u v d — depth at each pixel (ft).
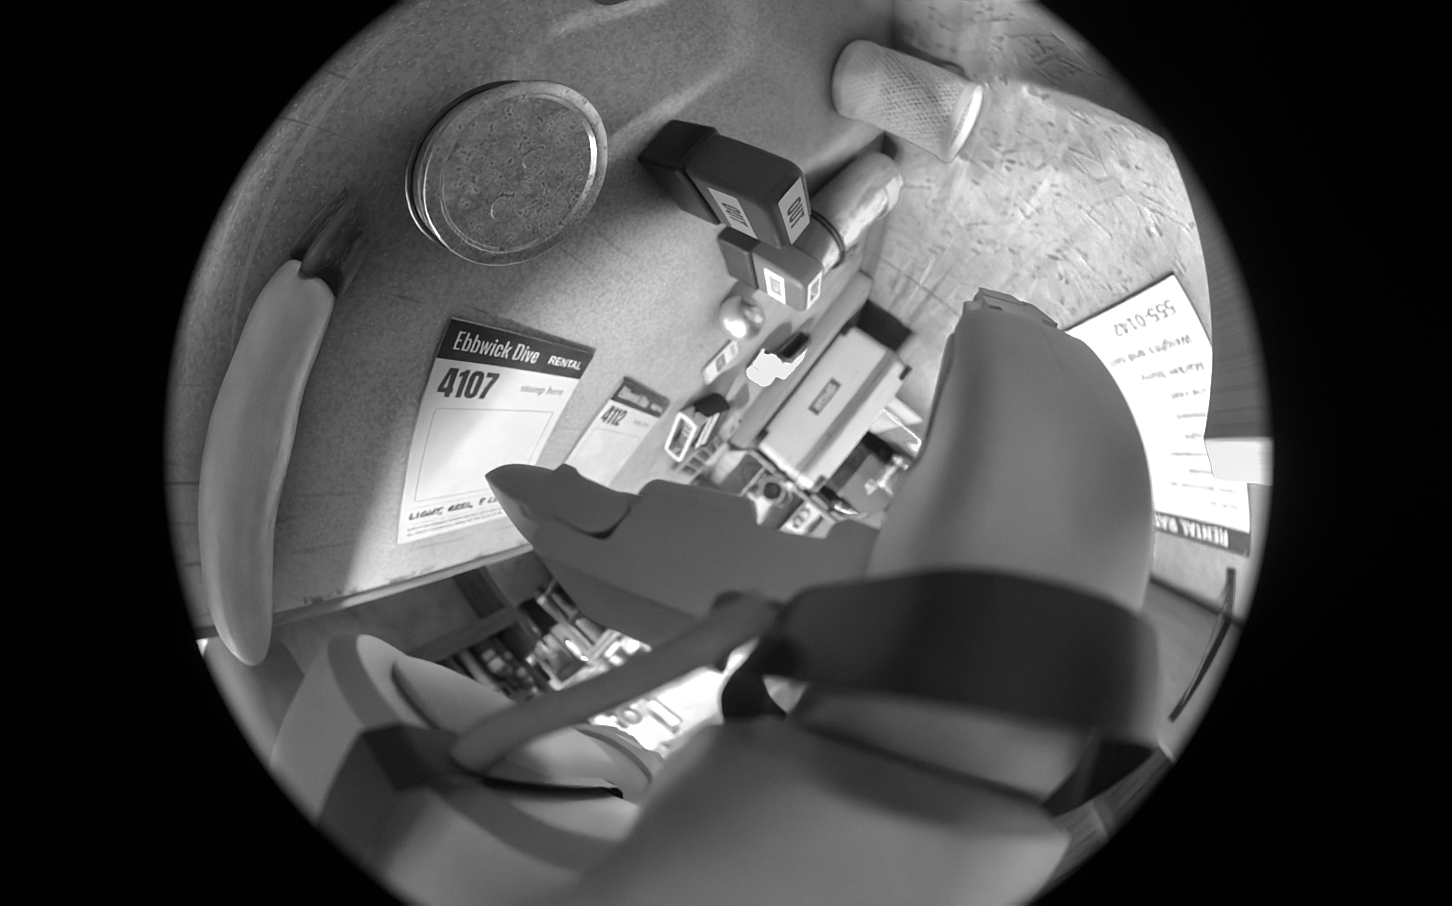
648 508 0.190
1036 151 0.381
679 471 1.653
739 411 1.693
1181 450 0.440
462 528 0.621
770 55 0.308
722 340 1.108
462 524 0.604
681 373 1.041
